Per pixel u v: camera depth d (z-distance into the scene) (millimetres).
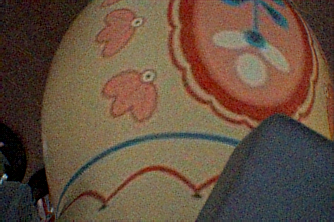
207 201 126
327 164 112
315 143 112
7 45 468
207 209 120
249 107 316
